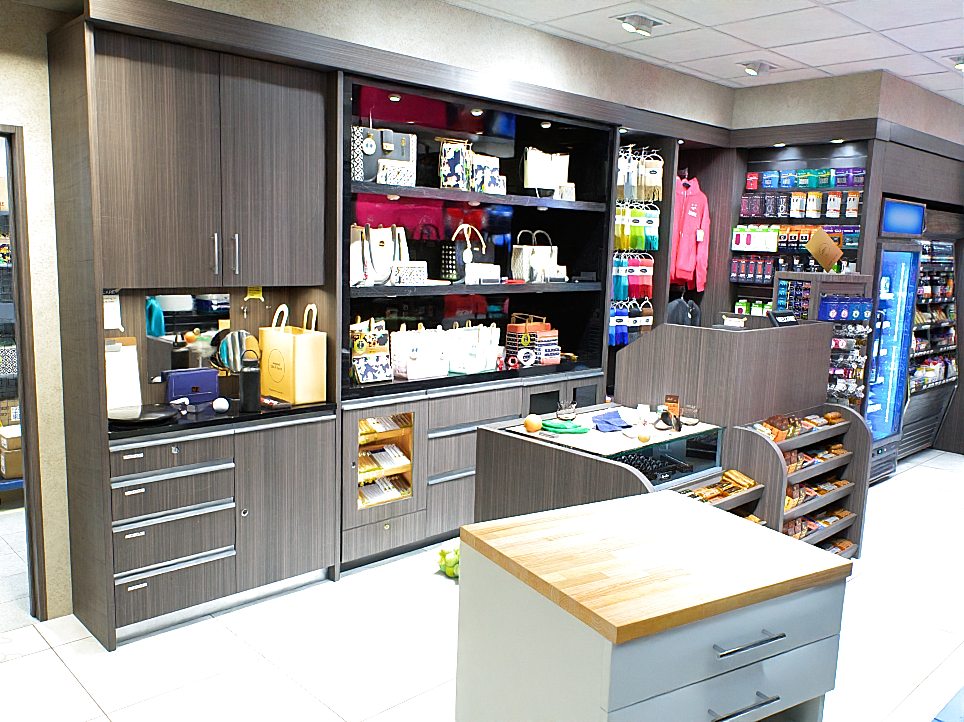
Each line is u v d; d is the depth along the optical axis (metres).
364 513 4.074
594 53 4.738
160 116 3.220
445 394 4.341
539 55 4.431
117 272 3.184
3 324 6.146
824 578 1.971
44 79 3.245
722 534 2.184
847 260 5.372
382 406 4.064
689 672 1.786
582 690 1.746
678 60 5.025
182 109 3.276
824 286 4.075
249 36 3.281
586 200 5.199
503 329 5.197
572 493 2.882
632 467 2.718
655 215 5.577
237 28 3.243
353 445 3.972
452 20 3.989
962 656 3.468
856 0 3.705
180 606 3.457
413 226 4.590
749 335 3.370
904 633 3.661
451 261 4.508
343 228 3.789
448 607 3.772
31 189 3.264
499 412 4.652
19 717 2.820
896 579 4.267
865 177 5.248
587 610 1.717
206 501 3.476
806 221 5.730
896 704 3.081
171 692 3.003
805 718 2.144
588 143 5.151
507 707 2.018
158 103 3.208
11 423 6.405
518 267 4.905
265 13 3.322
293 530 3.798
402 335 4.223
